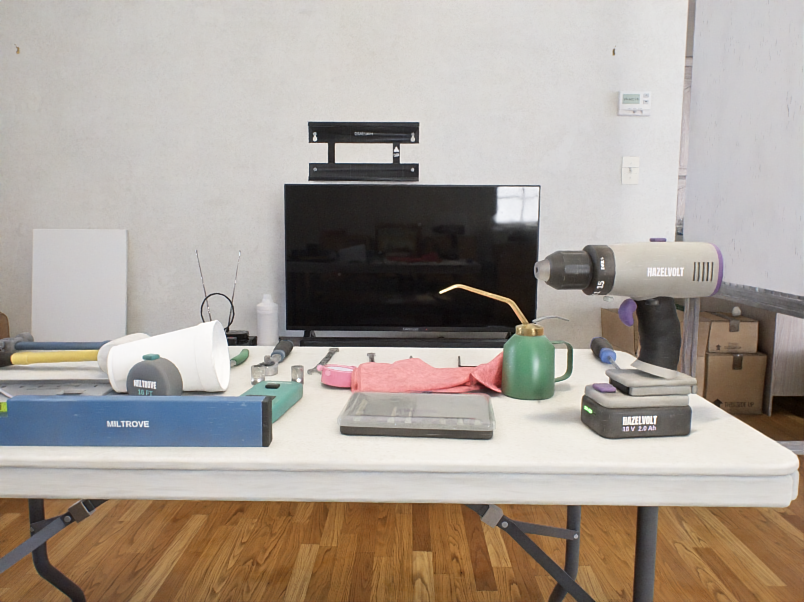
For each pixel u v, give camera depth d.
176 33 2.649
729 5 1.919
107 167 2.718
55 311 2.733
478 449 0.708
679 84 2.646
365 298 2.493
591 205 2.709
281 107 2.679
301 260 2.479
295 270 2.484
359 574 1.821
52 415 0.703
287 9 2.632
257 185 2.718
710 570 1.854
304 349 1.248
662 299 0.749
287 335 2.794
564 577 0.929
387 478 0.678
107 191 2.730
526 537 0.976
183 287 2.775
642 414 0.742
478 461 0.675
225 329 2.452
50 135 2.705
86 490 0.684
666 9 2.612
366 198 2.447
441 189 2.439
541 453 0.697
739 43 1.851
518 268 2.471
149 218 2.741
